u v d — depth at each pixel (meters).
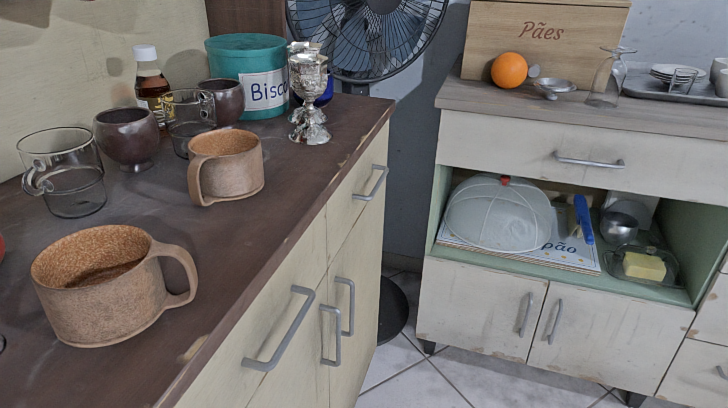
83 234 0.449
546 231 1.275
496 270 1.229
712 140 0.926
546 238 1.318
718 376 1.180
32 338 0.421
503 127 1.031
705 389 1.210
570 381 1.439
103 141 0.648
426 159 1.613
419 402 1.360
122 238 0.462
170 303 0.455
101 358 0.403
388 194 1.727
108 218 0.588
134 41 0.835
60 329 0.405
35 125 0.686
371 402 1.356
